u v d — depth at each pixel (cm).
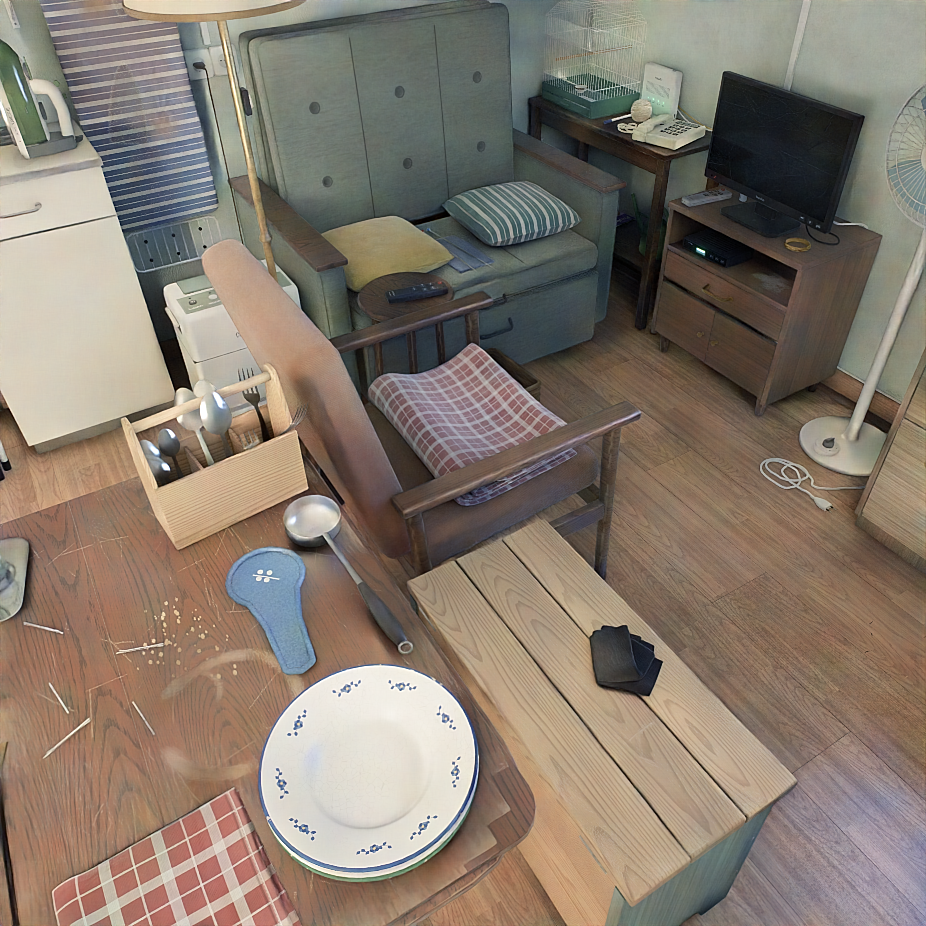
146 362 241.1
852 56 217.3
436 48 244.2
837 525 213.6
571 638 132.7
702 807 110.2
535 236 252.0
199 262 271.7
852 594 195.3
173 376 276.6
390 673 87.1
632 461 236.0
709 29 255.1
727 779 113.2
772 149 218.8
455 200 261.1
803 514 217.2
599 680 124.6
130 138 231.1
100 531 112.8
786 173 217.0
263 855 77.3
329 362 119.2
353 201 254.5
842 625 188.1
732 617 190.6
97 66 216.4
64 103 201.4
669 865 104.3
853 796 156.2
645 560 205.4
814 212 212.7
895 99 211.3
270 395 112.4
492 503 162.8
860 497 221.9
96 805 81.7
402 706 85.2
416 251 231.1
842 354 255.0
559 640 132.5
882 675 177.3
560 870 124.7
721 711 121.6
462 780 77.5
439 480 144.3
